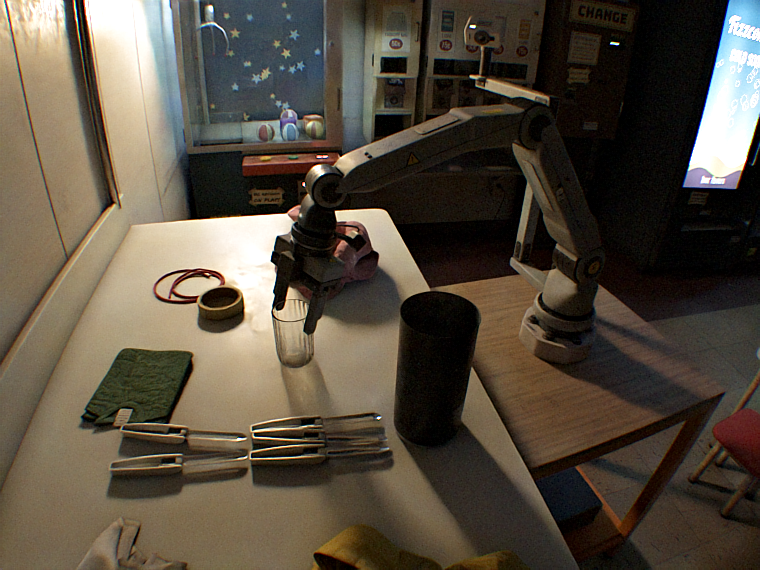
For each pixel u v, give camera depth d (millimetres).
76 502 519
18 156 666
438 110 2507
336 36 1826
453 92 2363
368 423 678
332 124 2025
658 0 2322
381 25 2183
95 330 824
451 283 2707
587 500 1227
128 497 538
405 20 2192
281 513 543
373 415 682
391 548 487
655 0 2345
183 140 2060
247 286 982
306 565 488
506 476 604
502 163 2761
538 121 685
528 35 2352
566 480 1288
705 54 2094
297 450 621
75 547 467
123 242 1137
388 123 2667
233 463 602
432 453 635
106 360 756
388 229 1252
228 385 729
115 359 740
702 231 2546
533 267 1165
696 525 1382
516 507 562
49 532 476
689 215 2596
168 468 570
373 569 452
